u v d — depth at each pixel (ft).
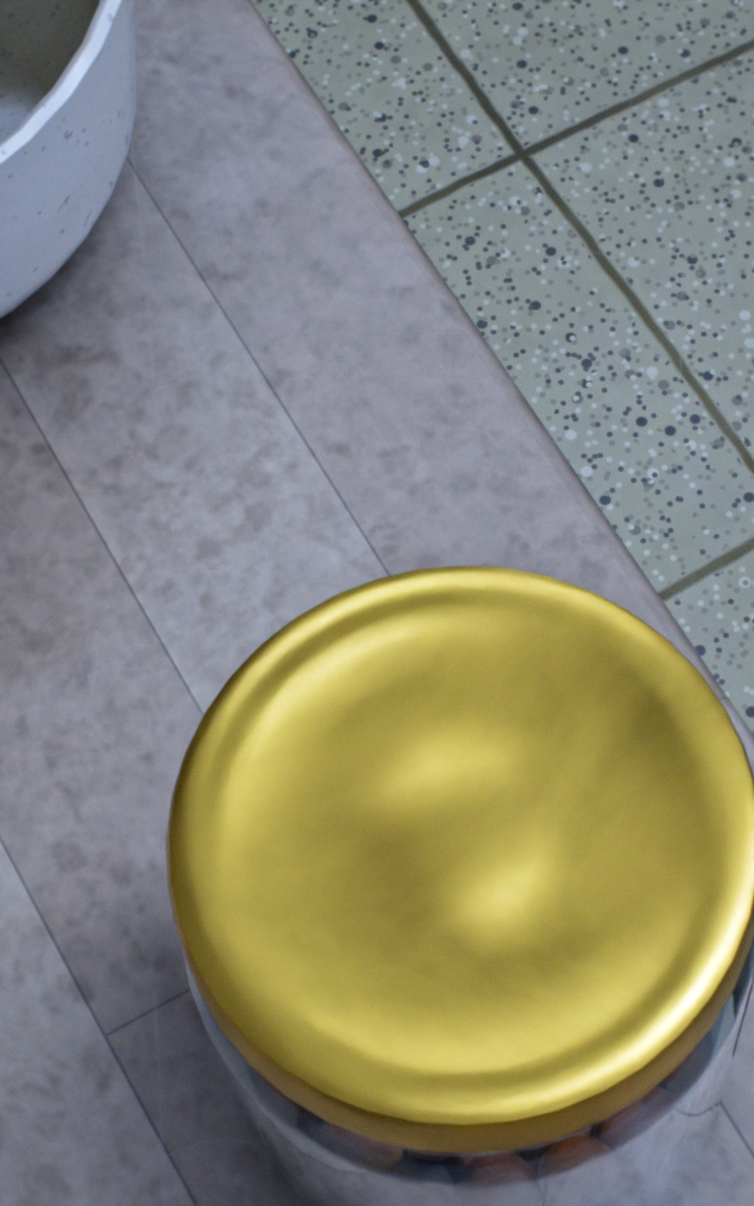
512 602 1.023
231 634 1.445
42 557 1.473
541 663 1.014
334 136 1.592
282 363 1.518
